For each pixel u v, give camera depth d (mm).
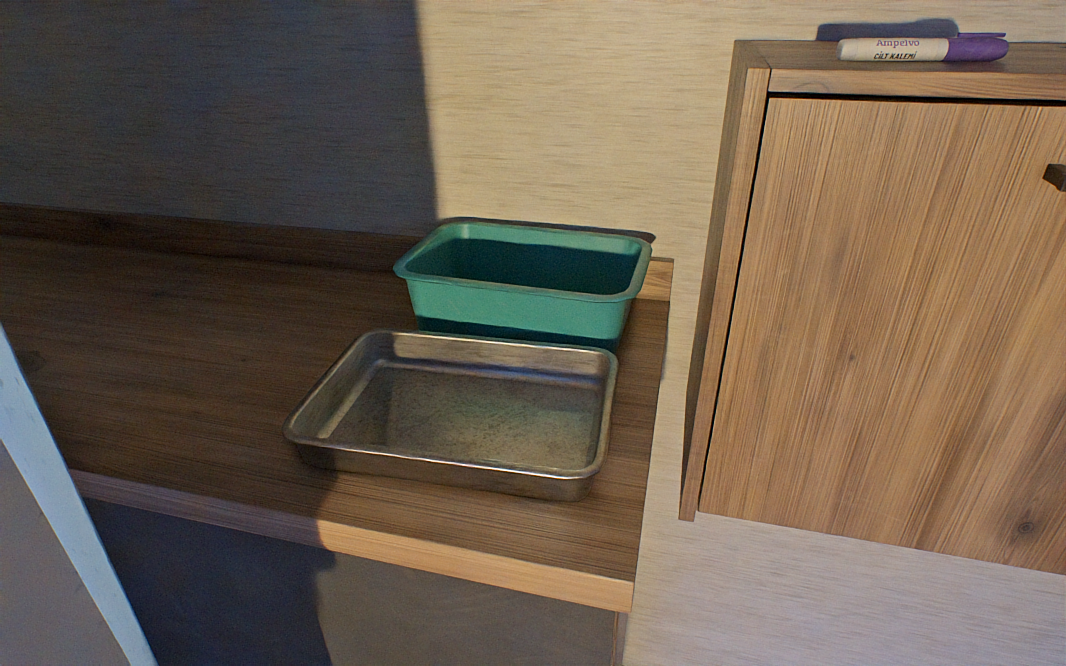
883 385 581
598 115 790
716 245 617
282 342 785
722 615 1179
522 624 545
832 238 528
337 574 579
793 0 677
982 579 987
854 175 499
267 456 596
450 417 645
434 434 621
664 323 816
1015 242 493
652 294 872
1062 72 439
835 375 588
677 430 996
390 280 944
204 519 569
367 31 811
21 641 253
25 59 965
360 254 964
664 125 776
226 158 961
